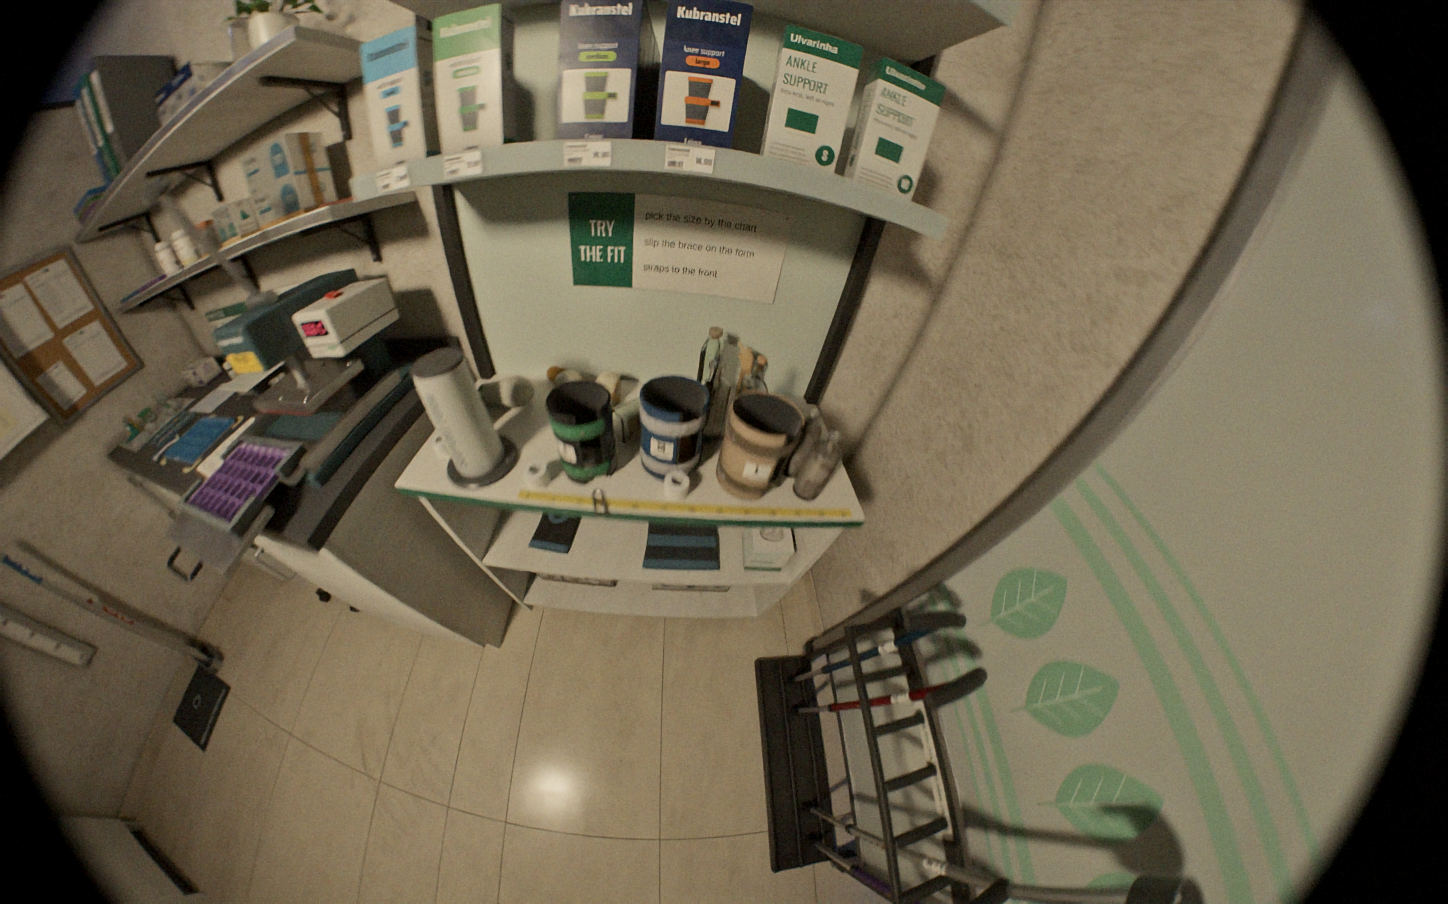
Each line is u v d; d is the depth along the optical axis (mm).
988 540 454
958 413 603
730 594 1146
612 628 1083
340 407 480
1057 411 368
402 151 236
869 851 463
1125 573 216
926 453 703
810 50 215
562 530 848
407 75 170
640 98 278
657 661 1018
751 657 1066
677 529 909
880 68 220
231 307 435
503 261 564
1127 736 139
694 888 475
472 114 230
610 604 1055
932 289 640
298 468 335
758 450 475
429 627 703
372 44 124
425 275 566
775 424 576
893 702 484
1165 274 168
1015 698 324
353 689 646
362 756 505
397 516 526
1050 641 300
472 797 554
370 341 536
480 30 159
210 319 423
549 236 541
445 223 459
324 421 443
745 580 835
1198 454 142
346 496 388
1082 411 323
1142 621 178
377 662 751
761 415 577
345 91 233
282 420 417
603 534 881
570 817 590
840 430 978
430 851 384
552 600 1025
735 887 482
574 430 447
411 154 243
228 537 209
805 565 754
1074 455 309
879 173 316
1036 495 369
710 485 584
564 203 499
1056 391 369
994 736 330
